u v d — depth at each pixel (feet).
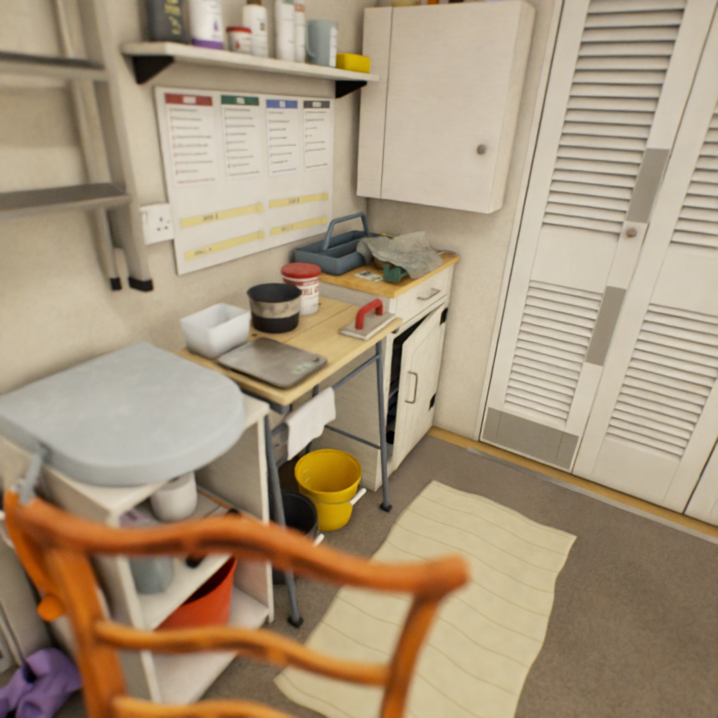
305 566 1.583
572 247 5.595
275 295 4.667
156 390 3.302
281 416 6.396
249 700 3.982
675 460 5.871
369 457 6.027
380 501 6.063
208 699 3.976
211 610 3.893
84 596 1.744
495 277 6.199
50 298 3.453
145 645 1.795
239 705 1.886
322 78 5.237
